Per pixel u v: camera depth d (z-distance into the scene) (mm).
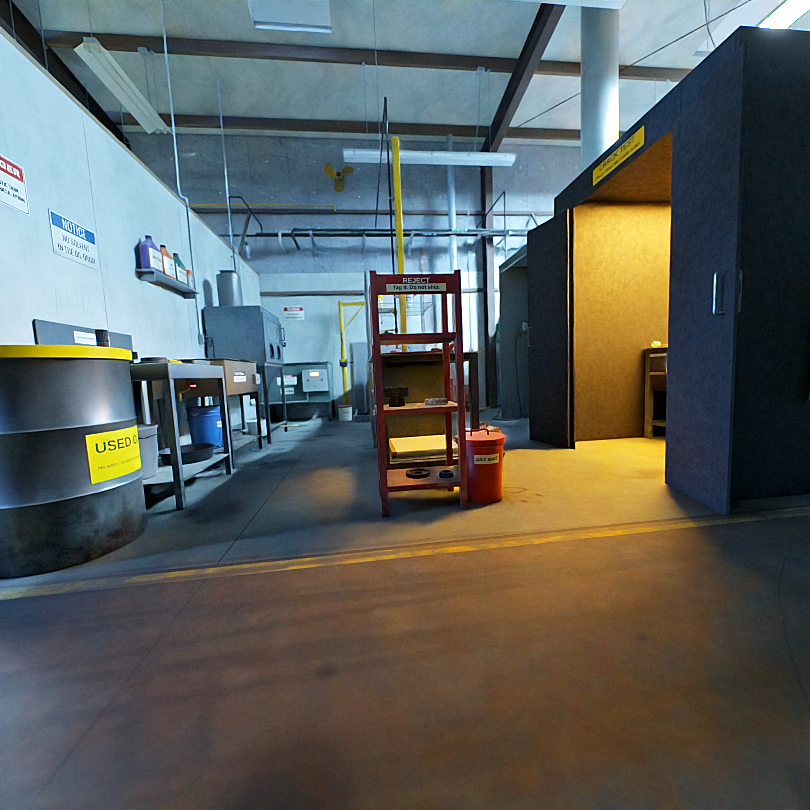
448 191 6241
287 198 6256
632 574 1259
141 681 898
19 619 1162
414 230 6018
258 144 6127
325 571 1367
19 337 1837
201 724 778
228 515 1981
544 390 3380
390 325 6658
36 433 1404
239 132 6026
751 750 678
